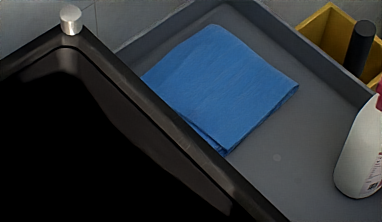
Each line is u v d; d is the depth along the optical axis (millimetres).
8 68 896
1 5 924
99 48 917
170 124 856
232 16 1116
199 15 1103
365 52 1062
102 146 1001
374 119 834
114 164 1003
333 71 1015
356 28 1037
